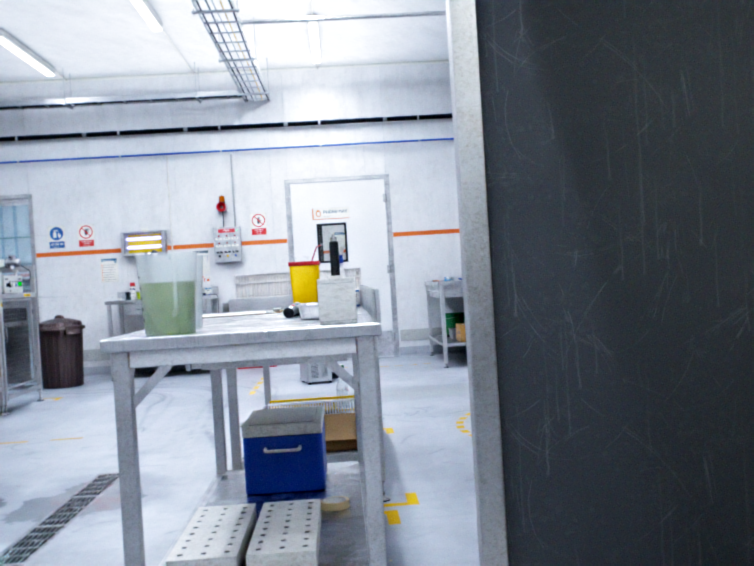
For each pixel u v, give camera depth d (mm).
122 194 10185
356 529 2475
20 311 7858
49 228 10143
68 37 8547
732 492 1310
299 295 3256
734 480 1310
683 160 1306
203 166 10228
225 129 10162
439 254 10358
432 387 7355
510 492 1294
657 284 1304
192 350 1966
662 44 1305
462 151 1281
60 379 9079
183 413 6711
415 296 10345
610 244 1301
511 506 1294
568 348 1298
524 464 1295
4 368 7246
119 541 3357
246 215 10252
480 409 1282
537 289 1296
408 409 6227
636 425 1303
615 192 1301
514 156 1294
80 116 10162
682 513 1306
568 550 1298
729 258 1310
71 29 8296
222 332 1958
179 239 10216
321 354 1980
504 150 1294
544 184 1296
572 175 1298
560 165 1297
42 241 10142
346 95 10306
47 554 3244
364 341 1984
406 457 4586
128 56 9366
